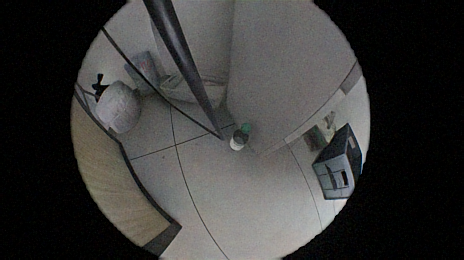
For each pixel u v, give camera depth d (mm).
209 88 691
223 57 557
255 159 414
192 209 275
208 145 453
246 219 248
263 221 231
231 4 238
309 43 68
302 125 147
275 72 168
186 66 63
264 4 79
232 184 350
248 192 326
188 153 425
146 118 532
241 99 364
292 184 321
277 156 417
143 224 92
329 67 58
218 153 432
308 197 252
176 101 619
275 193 309
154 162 381
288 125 184
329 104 80
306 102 123
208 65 647
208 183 351
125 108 384
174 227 175
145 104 608
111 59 345
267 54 163
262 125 288
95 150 120
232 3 231
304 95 123
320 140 334
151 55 601
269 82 198
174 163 391
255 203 293
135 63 403
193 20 357
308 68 94
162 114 553
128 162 336
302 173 345
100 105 228
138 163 361
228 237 192
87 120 120
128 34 302
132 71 440
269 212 256
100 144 168
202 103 118
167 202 277
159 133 476
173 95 593
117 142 348
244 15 143
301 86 123
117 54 361
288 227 175
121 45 330
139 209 140
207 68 673
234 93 402
